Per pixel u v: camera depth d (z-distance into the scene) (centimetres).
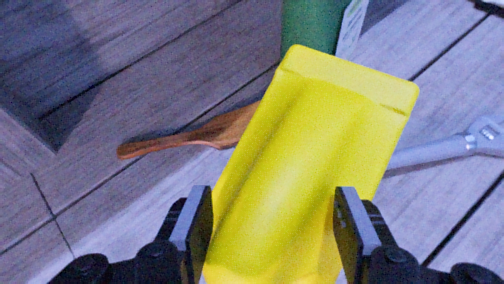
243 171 15.0
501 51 42.4
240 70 43.9
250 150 15.7
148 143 37.5
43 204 35.7
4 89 35.9
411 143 36.3
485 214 31.7
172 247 9.6
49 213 35.1
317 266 13.5
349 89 16.1
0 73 35.7
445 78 40.8
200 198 12.2
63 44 38.1
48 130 40.9
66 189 36.4
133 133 39.7
